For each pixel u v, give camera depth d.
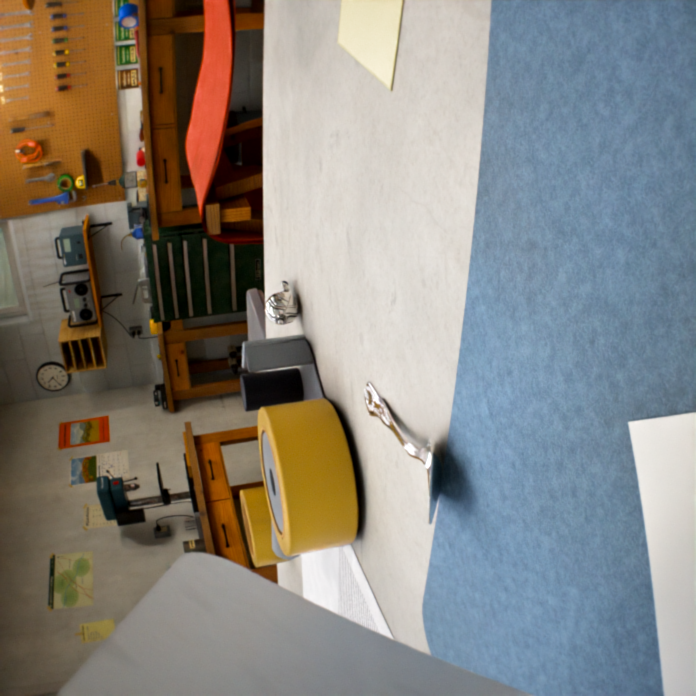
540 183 0.165
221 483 3.228
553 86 0.150
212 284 3.935
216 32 1.692
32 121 3.373
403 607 0.347
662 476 0.131
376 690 0.055
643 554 0.140
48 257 3.930
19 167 3.502
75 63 3.273
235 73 3.671
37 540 3.398
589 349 0.155
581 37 0.135
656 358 0.131
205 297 3.972
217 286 3.955
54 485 3.794
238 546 2.888
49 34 3.114
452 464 0.249
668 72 0.111
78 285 3.888
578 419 0.163
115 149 3.672
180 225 3.752
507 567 0.212
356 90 0.307
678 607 0.126
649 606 0.138
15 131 3.323
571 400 0.166
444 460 0.265
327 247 0.402
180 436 4.300
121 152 3.716
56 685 2.625
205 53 1.928
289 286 0.538
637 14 0.115
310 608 0.069
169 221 3.401
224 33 1.484
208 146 1.703
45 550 3.345
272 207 0.570
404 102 0.252
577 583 0.169
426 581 0.295
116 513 3.357
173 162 3.213
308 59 0.387
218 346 4.785
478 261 0.207
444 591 0.273
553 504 0.179
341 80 0.328
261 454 0.463
